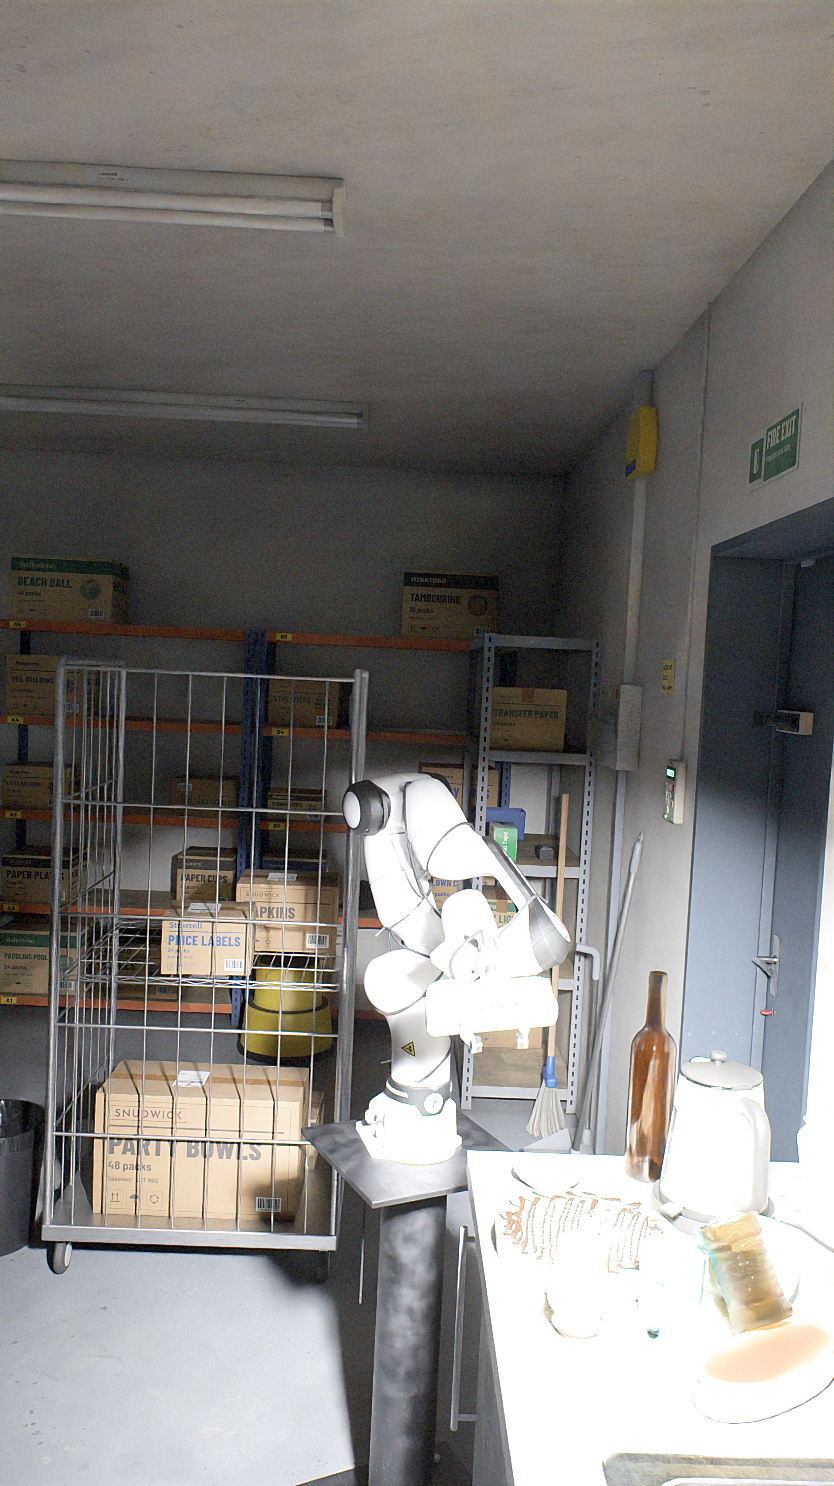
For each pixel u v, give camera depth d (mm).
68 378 4139
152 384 4170
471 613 5315
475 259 2767
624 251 2671
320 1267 3130
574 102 1994
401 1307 2127
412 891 2142
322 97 2017
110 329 3499
